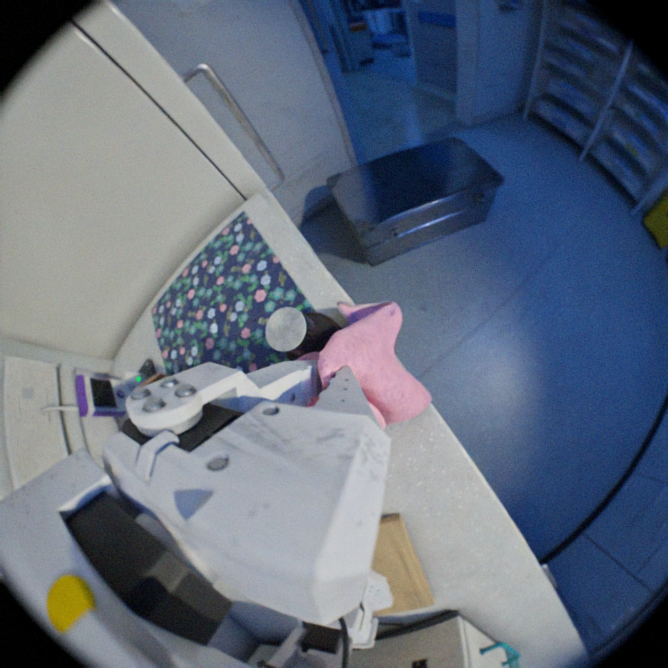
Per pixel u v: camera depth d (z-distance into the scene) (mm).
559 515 699
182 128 201
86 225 197
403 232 1036
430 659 79
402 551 195
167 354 349
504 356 998
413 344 1127
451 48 814
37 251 138
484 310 1063
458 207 957
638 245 742
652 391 594
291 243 321
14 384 131
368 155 1428
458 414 1010
